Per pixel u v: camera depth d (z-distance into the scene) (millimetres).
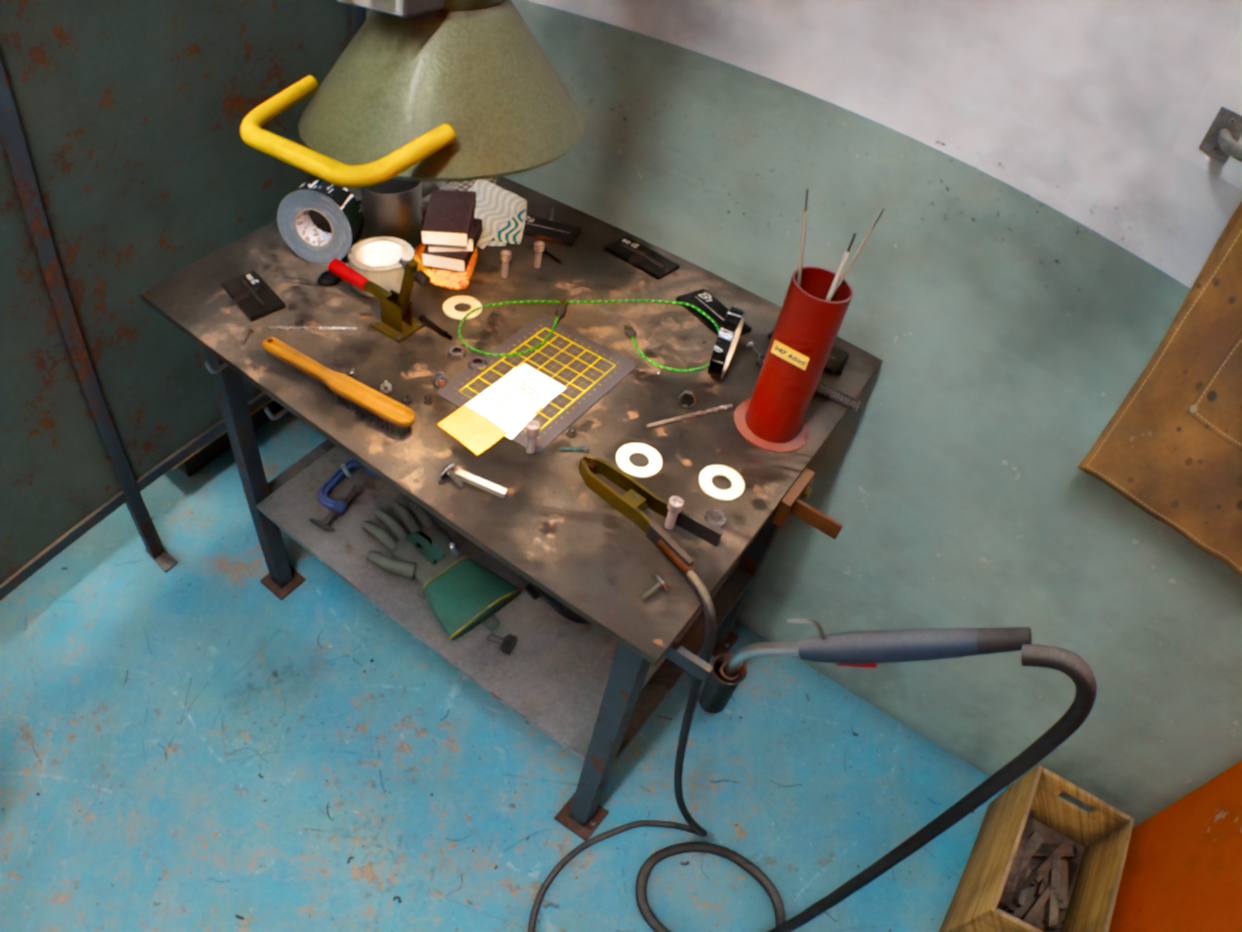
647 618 886
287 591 1801
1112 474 1052
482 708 1687
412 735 1621
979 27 892
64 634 1619
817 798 1635
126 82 1134
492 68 621
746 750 1697
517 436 1043
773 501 1029
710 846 1520
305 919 1323
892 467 1407
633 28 1194
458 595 1468
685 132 1262
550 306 1245
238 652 1681
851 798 1642
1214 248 820
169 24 1137
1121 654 1303
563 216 1440
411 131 616
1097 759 1469
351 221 1190
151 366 1536
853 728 1761
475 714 1675
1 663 1532
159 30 1128
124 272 1356
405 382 1088
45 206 1128
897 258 1176
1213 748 1263
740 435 1104
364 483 1655
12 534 1386
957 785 1682
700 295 1306
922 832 896
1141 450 1001
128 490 1621
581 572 916
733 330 1101
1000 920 1277
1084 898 1395
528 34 656
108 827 1353
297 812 1466
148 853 1339
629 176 1379
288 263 1247
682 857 1518
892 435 1369
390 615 1459
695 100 1215
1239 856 1081
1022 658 659
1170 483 990
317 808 1480
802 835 1574
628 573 924
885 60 1001
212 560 1830
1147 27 761
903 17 946
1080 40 821
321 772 1533
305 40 1412
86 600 1691
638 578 921
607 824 1549
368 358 1112
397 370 1103
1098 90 845
